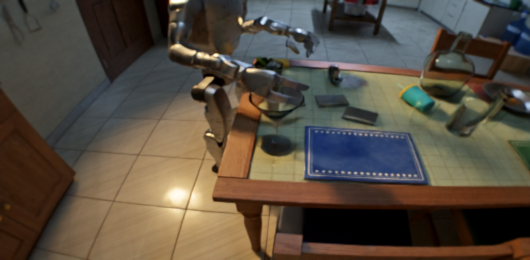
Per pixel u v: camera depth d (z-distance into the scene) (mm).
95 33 1903
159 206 1352
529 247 329
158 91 2178
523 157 717
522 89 1085
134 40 2540
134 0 2340
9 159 925
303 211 875
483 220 840
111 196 1375
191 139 1746
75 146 1654
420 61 2857
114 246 1152
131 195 1391
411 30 3787
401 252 356
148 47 2844
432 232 1090
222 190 614
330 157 697
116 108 1989
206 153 1657
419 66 2747
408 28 3859
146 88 2214
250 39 3094
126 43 2393
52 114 1616
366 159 696
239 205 706
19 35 1142
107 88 2218
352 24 3765
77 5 1604
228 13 825
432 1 4293
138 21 2513
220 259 1149
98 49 1989
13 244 907
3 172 893
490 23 2989
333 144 735
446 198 607
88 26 1791
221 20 823
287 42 962
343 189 626
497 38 3160
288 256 359
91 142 1690
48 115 1579
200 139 1749
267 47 2911
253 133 765
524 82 2723
